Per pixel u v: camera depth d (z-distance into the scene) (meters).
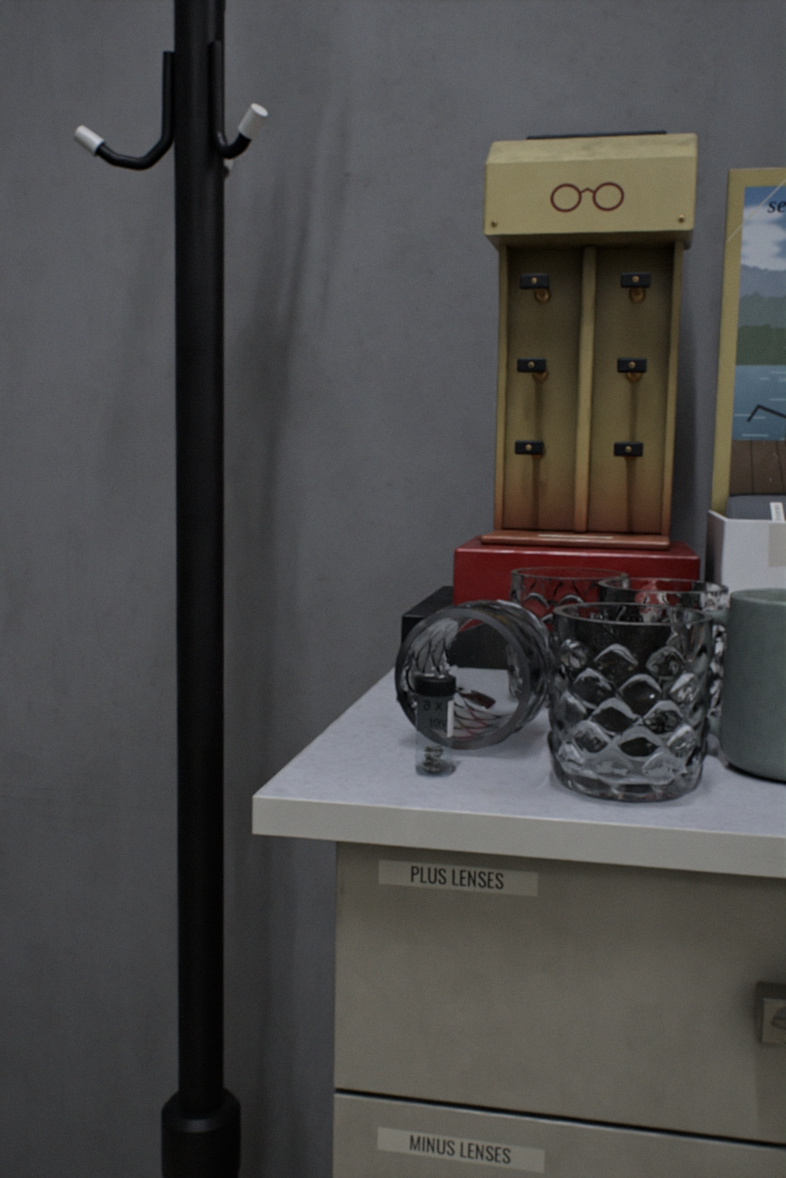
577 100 1.088
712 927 0.550
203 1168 0.955
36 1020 1.313
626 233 0.925
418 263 1.134
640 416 1.003
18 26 1.183
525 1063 0.576
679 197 0.904
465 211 1.119
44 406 1.225
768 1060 0.552
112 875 1.274
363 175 1.134
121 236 1.188
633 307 0.994
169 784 1.248
